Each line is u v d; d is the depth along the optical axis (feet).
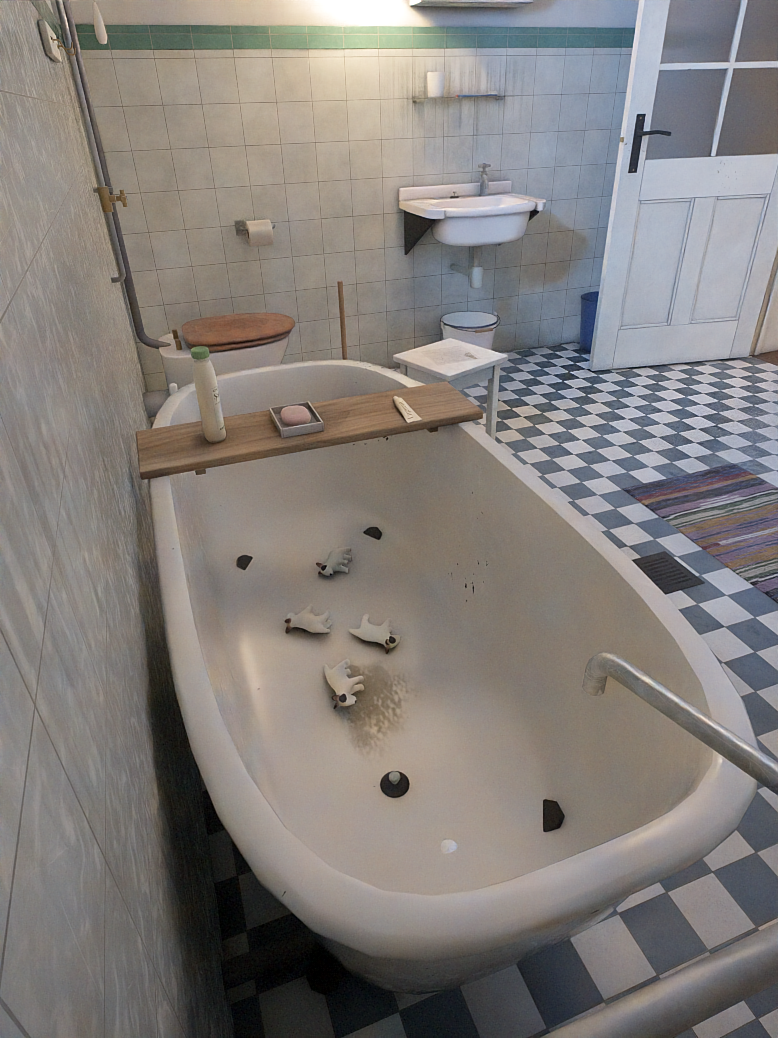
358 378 5.787
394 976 2.347
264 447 4.266
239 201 9.244
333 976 3.255
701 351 11.088
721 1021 3.221
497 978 3.404
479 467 4.445
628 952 3.492
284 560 5.660
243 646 4.728
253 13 8.279
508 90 9.754
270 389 5.774
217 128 8.725
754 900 3.702
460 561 4.949
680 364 11.150
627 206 9.616
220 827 4.162
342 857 3.400
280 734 4.077
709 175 9.594
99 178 6.459
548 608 3.867
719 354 11.180
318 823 3.566
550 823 3.497
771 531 6.801
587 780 3.527
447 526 5.100
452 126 9.731
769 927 1.130
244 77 8.552
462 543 4.889
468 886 3.251
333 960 3.217
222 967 3.280
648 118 9.046
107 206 6.580
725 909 3.665
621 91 10.345
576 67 9.930
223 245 9.453
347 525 6.064
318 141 9.216
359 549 5.772
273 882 1.953
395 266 10.474
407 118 9.465
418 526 5.580
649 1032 0.998
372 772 3.846
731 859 3.904
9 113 2.417
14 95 2.654
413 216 9.783
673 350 10.984
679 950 3.494
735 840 4.003
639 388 10.276
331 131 9.211
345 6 8.576
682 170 9.490
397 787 3.729
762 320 11.157
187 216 9.113
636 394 10.071
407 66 9.138
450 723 4.135
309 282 10.131
